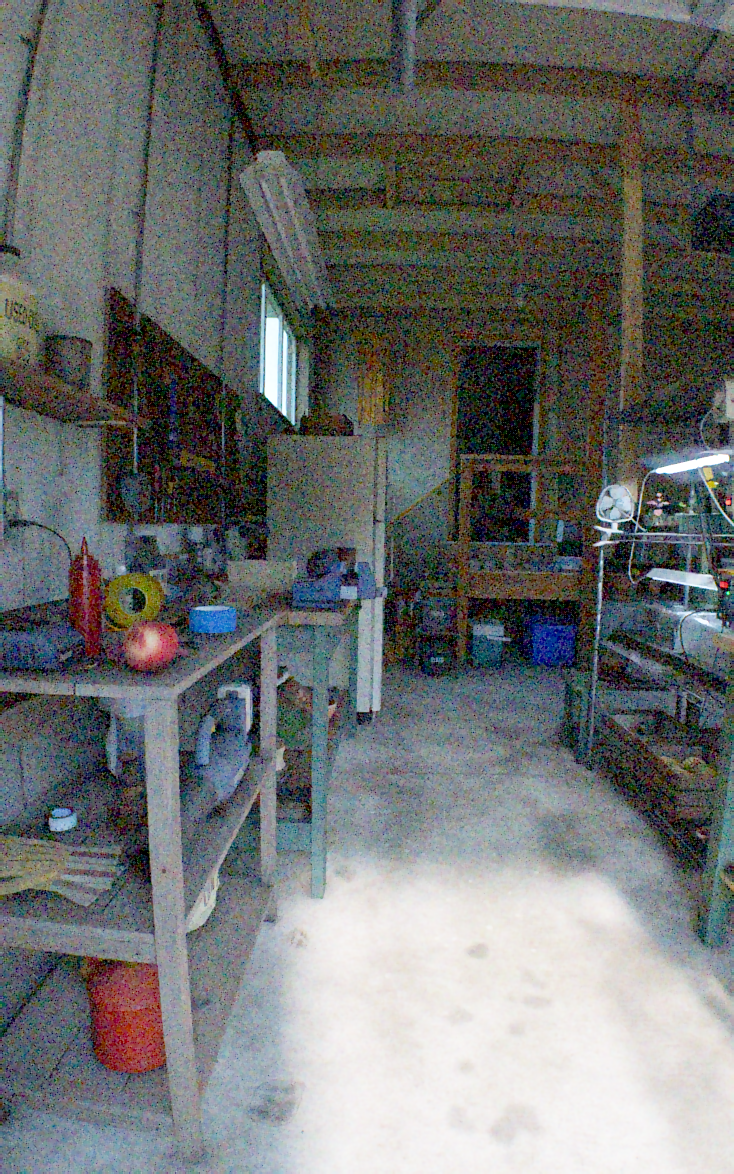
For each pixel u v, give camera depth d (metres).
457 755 3.068
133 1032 1.006
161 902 0.891
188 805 1.133
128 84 1.704
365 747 3.153
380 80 2.683
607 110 2.961
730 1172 0.864
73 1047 1.055
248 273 3.355
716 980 1.430
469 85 2.677
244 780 1.503
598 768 2.919
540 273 5.080
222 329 2.864
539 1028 1.303
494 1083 1.149
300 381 5.743
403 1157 0.976
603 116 3.015
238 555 3.347
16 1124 0.949
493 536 6.900
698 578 2.245
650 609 5.777
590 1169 0.931
